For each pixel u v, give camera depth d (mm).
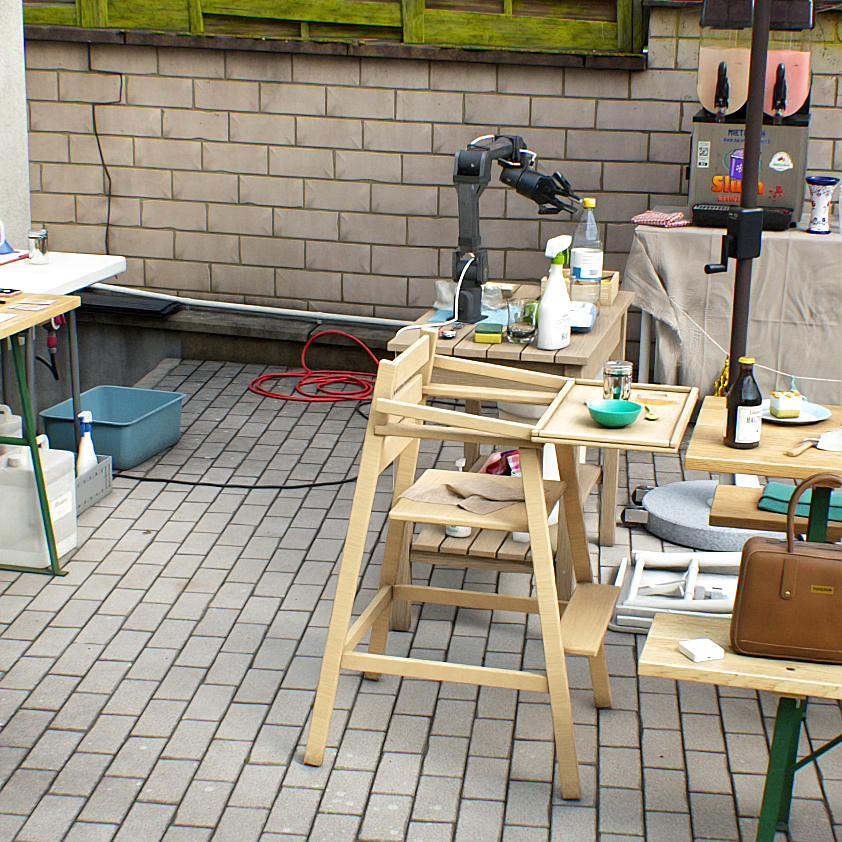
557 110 6975
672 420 3463
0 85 5573
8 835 3302
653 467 5859
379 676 4046
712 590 4559
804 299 6132
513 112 7021
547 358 4067
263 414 6437
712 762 3670
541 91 6972
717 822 3412
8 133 5653
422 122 7126
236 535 5066
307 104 7224
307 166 7292
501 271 7200
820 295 6114
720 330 6239
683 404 3594
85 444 5351
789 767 3113
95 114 7467
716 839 3348
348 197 7283
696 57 6790
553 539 4347
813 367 6188
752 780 3592
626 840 3332
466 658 4197
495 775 3590
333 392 6755
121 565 4793
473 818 3407
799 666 2995
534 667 4152
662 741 3766
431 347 3742
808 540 3652
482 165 4306
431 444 6080
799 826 3402
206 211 7457
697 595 4558
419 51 7015
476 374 3780
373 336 7073
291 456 5895
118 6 7414
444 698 3966
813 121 6742
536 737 3772
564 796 3483
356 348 7125
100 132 7483
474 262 4400
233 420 6343
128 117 7434
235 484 5531
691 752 3715
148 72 7361
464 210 4336
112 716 3832
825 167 6775
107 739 3718
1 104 5590
